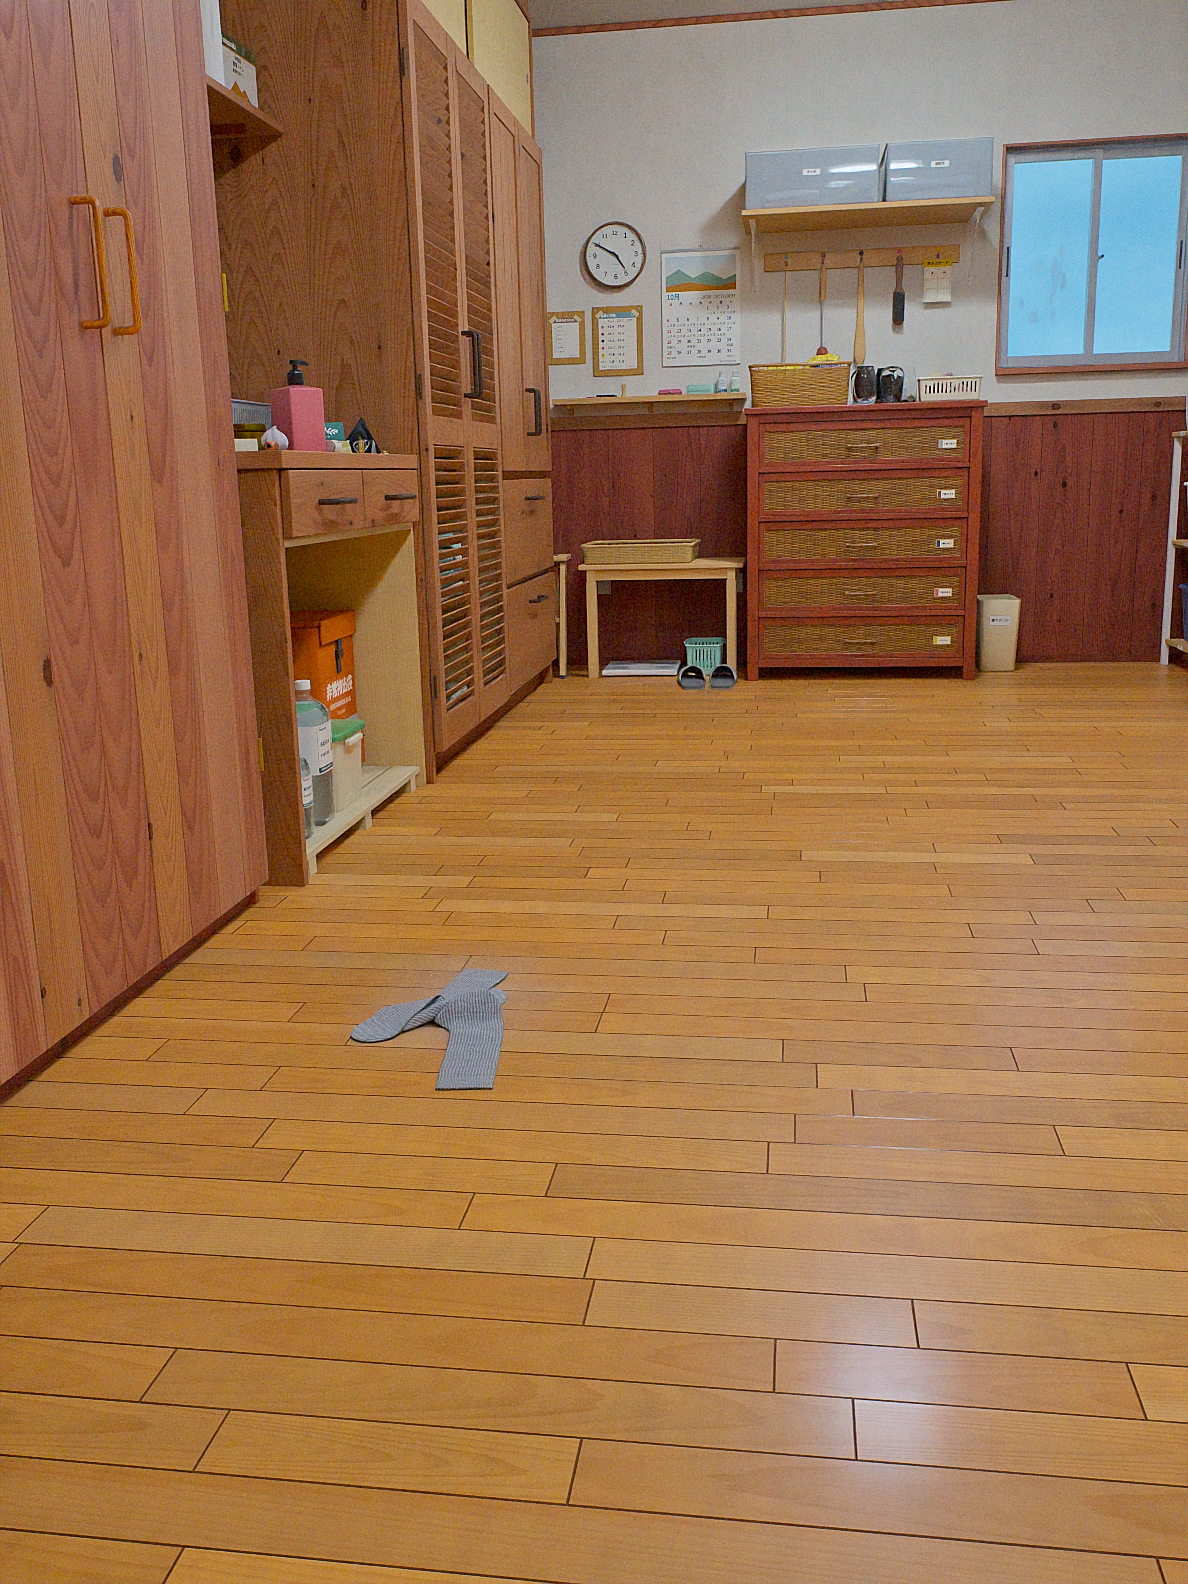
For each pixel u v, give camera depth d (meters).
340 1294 1.325
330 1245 1.411
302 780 2.768
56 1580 0.987
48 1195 1.526
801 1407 1.148
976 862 2.708
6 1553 1.013
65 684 1.848
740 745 3.928
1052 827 2.953
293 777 2.622
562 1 4.886
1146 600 5.295
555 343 5.422
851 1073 1.779
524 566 4.560
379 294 3.291
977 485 4.853
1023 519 5.299
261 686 2.592
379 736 3.508
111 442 1.970
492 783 3.527
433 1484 1.071
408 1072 1.818
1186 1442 1.095
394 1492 1.064
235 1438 1.129
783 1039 1.892
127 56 2.006
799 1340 1.237
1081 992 2.030
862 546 4.946
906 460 4.888
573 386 5.454
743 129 5.158
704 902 2.502
